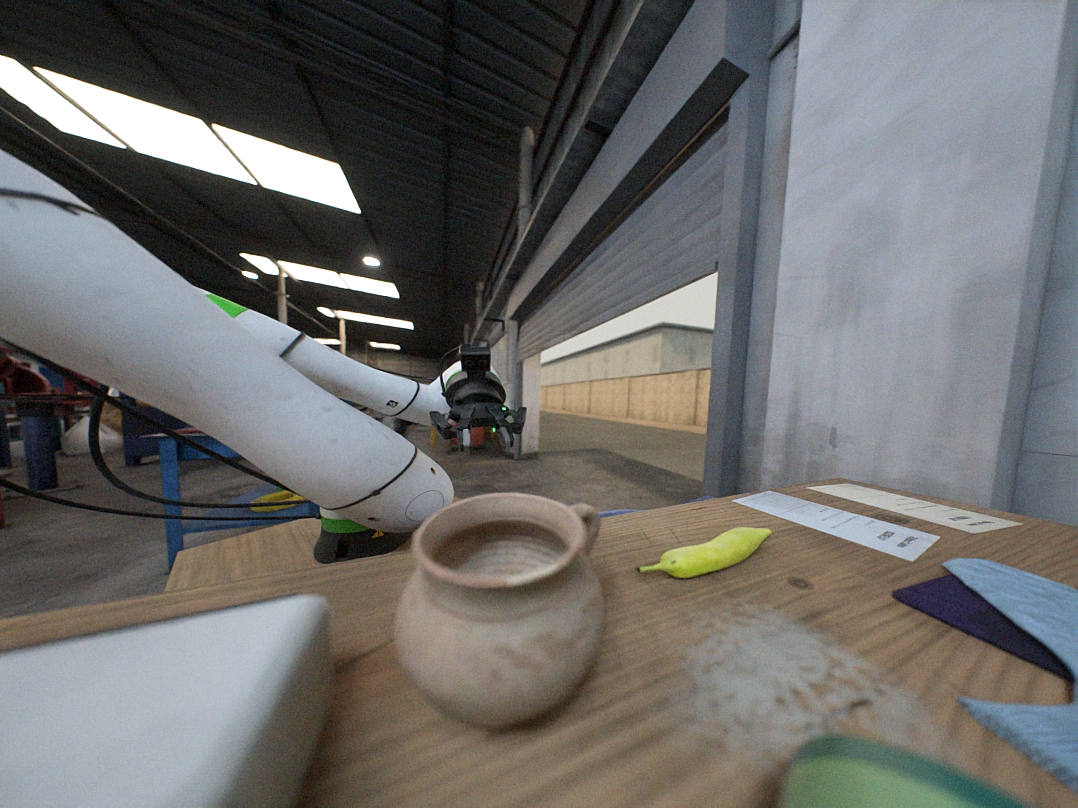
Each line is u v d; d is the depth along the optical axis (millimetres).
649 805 91
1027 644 152
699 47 754
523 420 329
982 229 398
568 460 3192
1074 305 391
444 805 91
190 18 2474
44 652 82
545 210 1675
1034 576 202
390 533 447
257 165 4087
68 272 147
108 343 160
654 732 112
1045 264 395
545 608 105
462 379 397
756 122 750
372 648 147
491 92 2902
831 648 150
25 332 147
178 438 240
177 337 177
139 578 1073
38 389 7104
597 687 129
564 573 111
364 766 100
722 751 106
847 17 531
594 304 1510
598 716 117
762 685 130
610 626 163
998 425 387
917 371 453
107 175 4544
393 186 4305
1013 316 377
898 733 112
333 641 151
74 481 2176
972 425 406
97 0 2349
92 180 4628
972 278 406
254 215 5330
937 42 434
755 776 99
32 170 150
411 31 2461
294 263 7300
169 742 61
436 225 5207
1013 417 399
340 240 5993
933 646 152
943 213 429
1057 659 143
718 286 815
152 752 59
